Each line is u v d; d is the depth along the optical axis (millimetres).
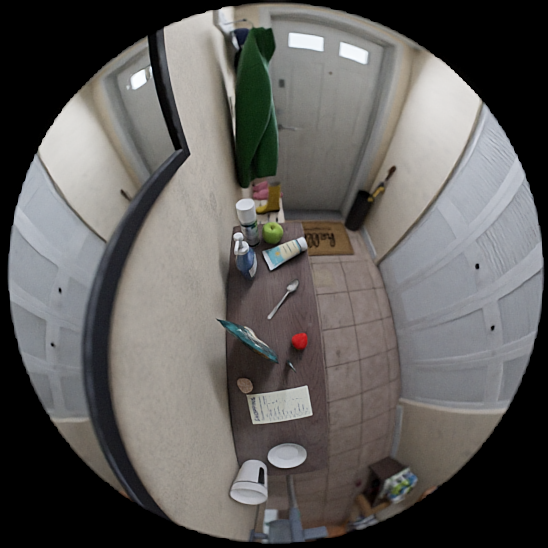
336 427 765
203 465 101
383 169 987
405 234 945
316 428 274
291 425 283
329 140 953
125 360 82
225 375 348
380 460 456
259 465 192
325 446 239
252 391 331
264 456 228
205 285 310
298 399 320
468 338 340
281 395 326
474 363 229
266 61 182
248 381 334
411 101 298
